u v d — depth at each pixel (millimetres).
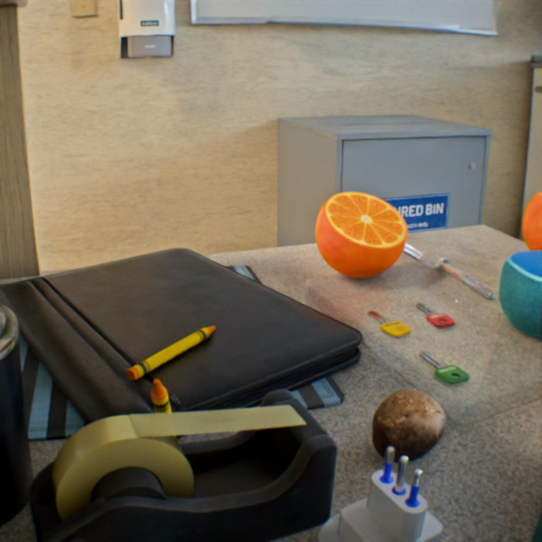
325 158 1427
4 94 585
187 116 1672
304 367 403
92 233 1699
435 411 320
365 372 429
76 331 454
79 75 1565
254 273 633
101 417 345
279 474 291
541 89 1754
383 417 330
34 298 519
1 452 266
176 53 1613
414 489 229
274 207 1817
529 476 298
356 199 624
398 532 234
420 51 1793
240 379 382
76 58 1550
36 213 1642
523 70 1913
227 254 706
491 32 1817
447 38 1804
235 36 1640
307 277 625
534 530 245
